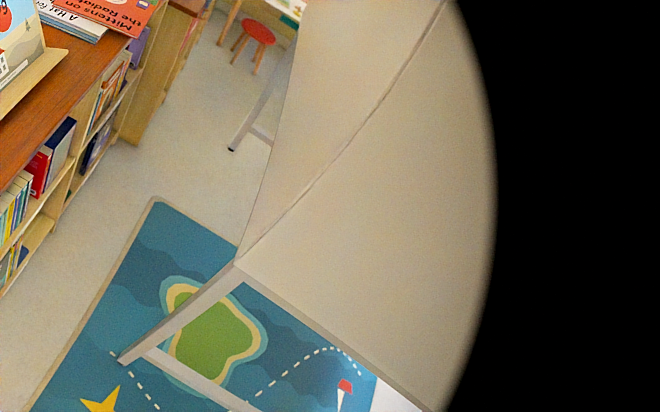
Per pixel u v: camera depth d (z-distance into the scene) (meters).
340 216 0.530
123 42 1.046
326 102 0.627
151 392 1.421
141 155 2.036
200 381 1.245
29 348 1.489
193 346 1.530
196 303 0.945
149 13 1.093
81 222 1.799
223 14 2.991
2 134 0.831
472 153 0.301
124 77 1.470
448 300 0.429
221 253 1.773
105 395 1.407
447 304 0.433
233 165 2.076
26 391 1.400
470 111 0.279
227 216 1.893
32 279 1.639
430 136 0.348
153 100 1.807
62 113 0.878
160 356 1.289
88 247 1.738
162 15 1.422
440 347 0.479
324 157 0.524
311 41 0.996
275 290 0.734
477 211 0.326
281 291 0.725
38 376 1.434
